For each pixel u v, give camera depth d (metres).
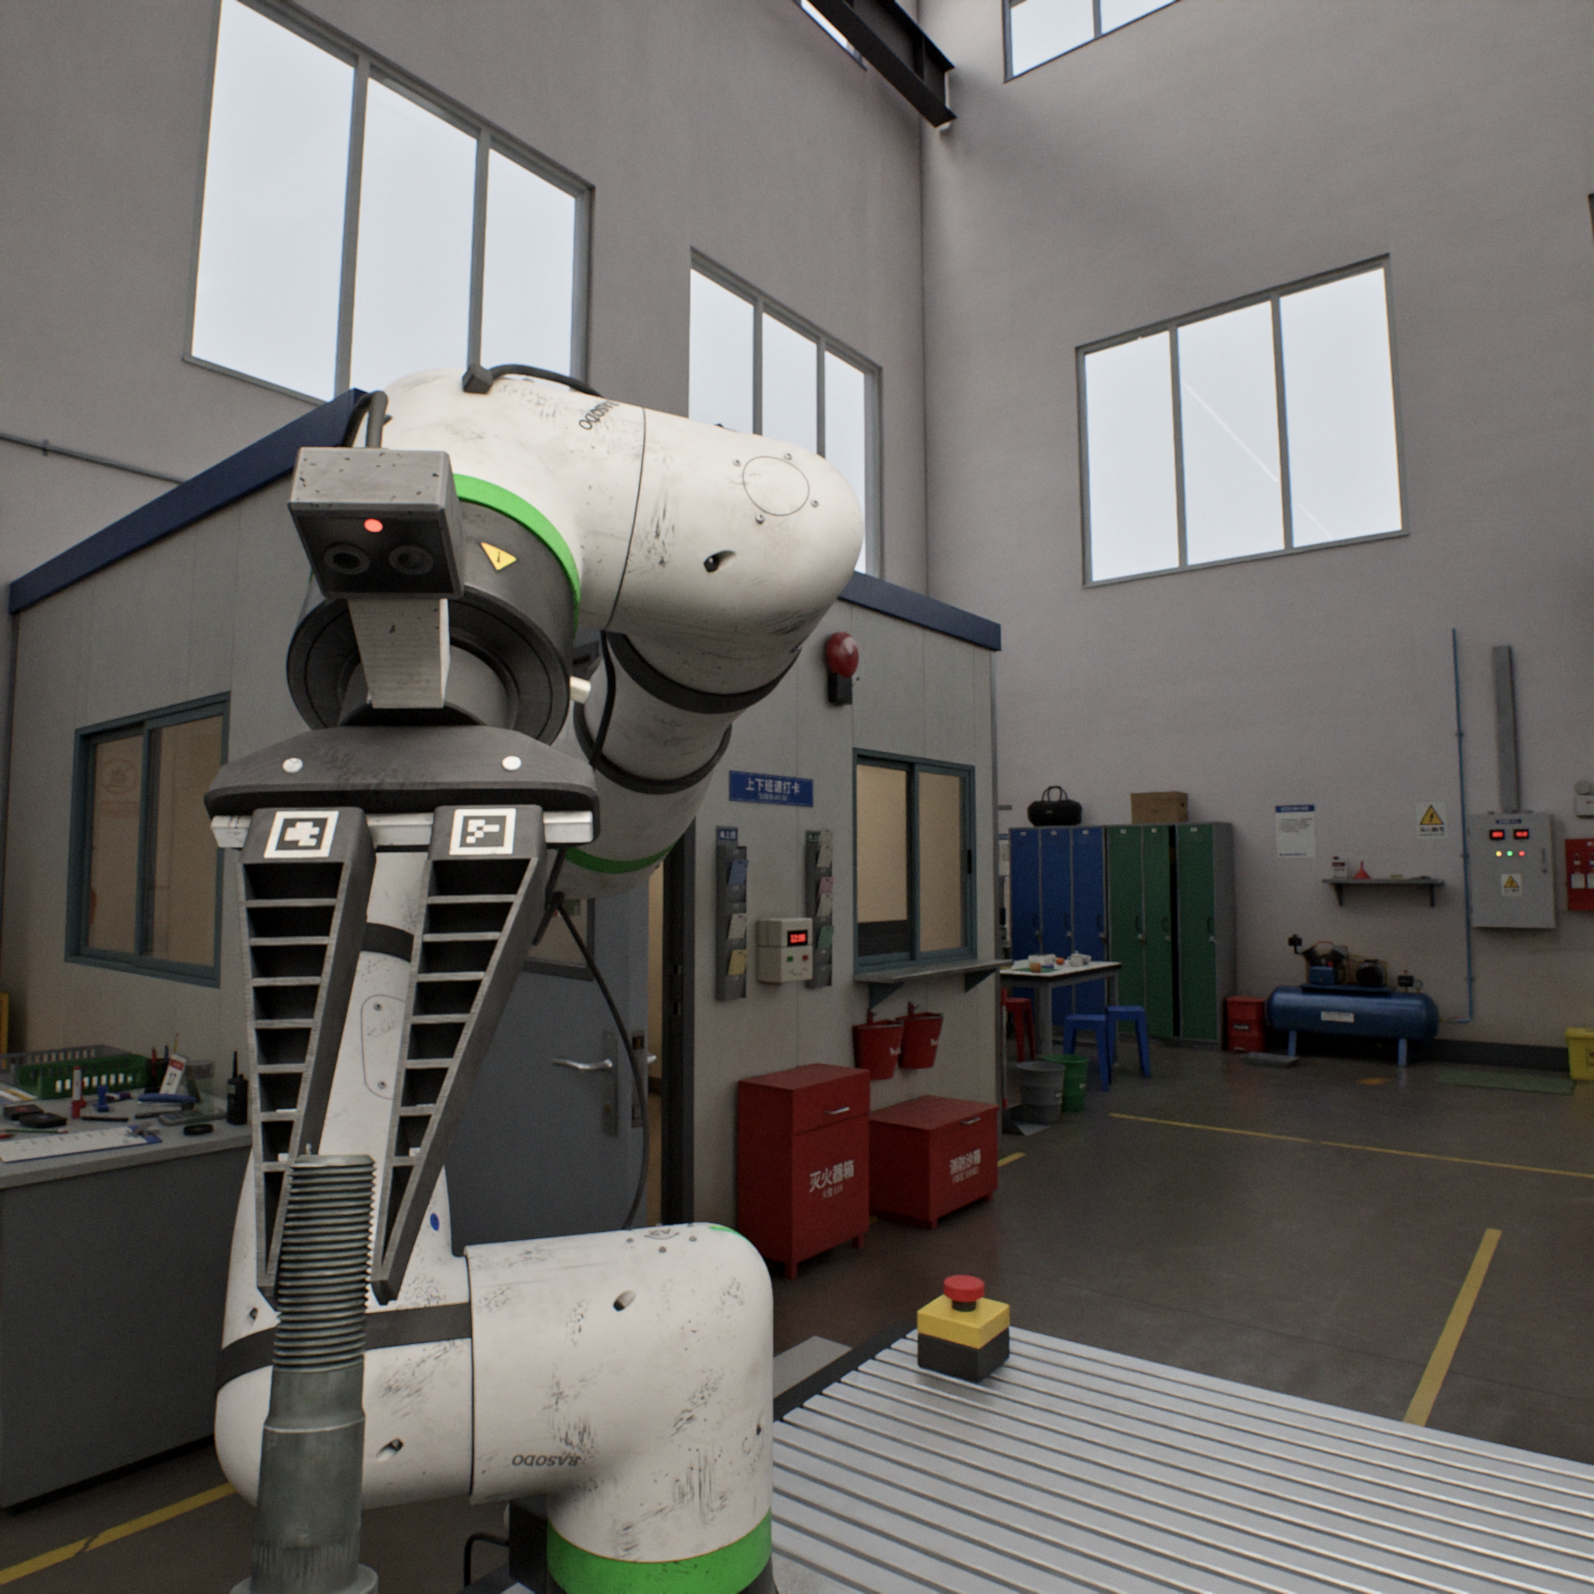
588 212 7.631
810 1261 3.876
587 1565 0.582
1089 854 9.175
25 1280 2.262
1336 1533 0.761
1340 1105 6.375
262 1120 0.264
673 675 0.550
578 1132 2.231
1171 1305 3.442
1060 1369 1.036
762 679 0.561
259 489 3.218
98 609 4.040
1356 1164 5.075
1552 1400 2.727
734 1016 3.927
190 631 3.473
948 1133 4.333
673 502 0.464
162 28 5.307
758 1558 0.609
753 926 4.033
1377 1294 3.488
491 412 0.441
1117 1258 3.881
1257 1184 4.781
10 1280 2.240
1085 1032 9.117
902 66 10.215
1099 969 7.553
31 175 4.829
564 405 0.463
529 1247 0.625
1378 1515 0.779
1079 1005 9.146
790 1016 4.176
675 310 8.224
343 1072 0.654
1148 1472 0.849
